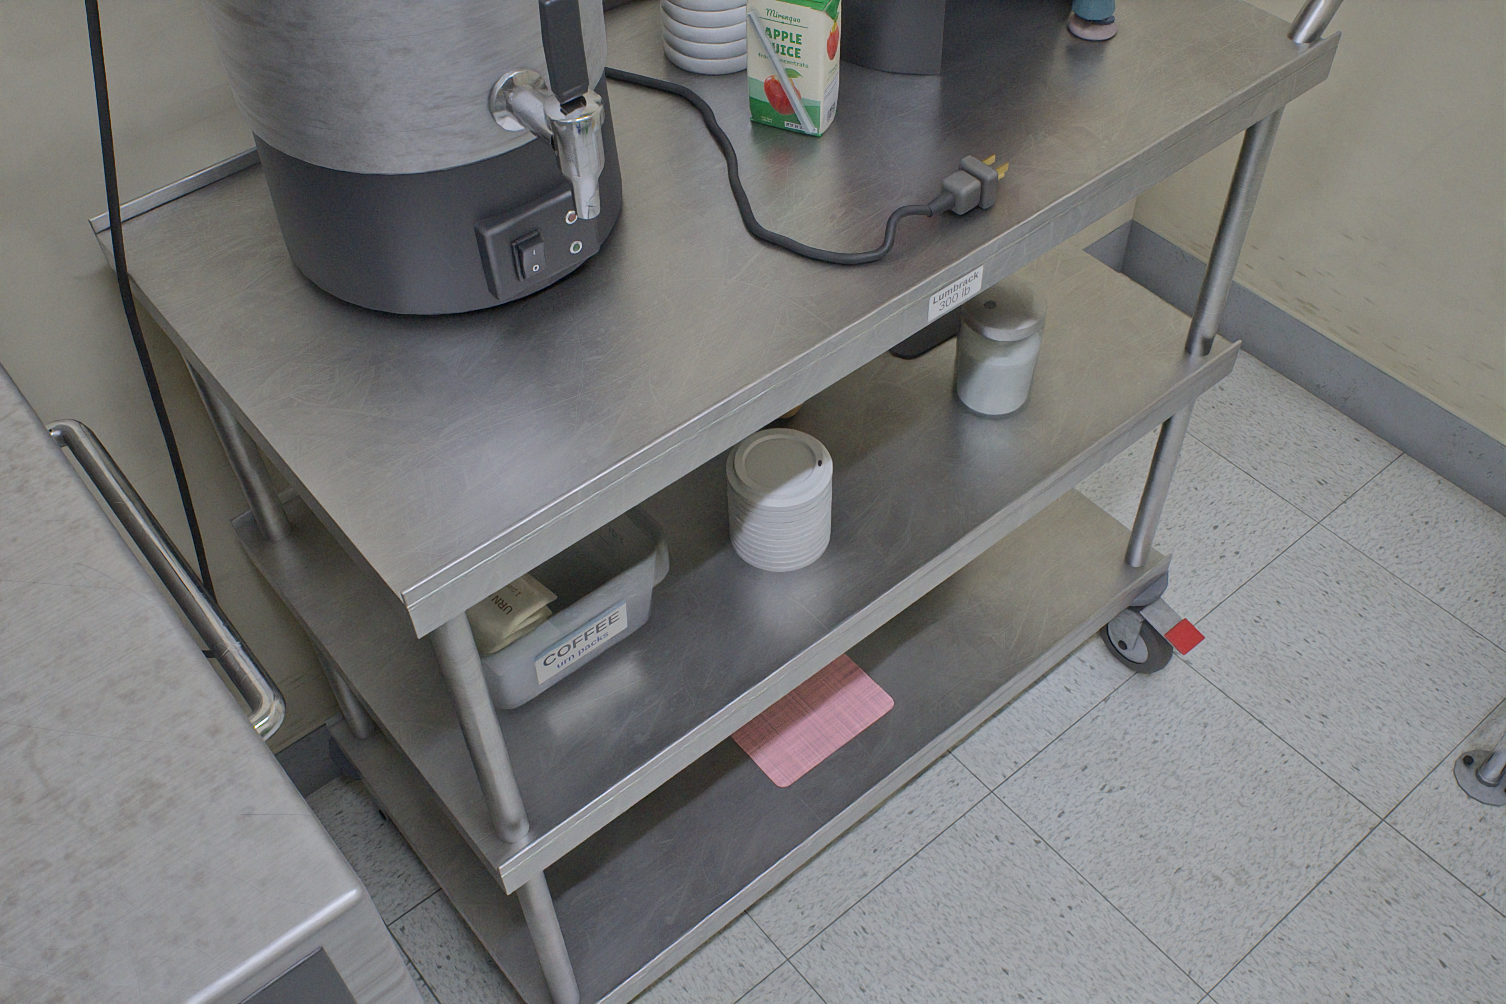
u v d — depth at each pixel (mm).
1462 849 1542
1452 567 1794
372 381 883
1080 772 1615
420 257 877
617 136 1048
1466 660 1702
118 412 1154
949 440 1283
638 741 1084
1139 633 1642
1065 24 1134
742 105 1071
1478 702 1664
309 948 442
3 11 918
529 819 1043
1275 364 2027
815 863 1549
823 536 1184
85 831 461
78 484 562
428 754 1081
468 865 1372
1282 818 1572
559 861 1373
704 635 1147
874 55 1089
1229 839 1556
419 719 1101
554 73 743
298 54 774
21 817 465
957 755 1633
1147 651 1651
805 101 1021
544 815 1044
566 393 872
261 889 446
